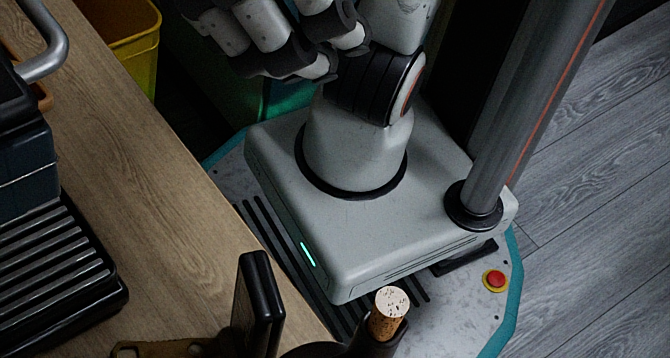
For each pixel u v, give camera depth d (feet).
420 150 4.542
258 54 1.477
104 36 6.134
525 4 3.826
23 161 1.811
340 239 4.168
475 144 4.513
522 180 6.907
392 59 3.805
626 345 6.229
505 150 3.907
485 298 5.246
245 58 1.492
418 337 5.034
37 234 2.476
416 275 5.259
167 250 2.702
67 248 2.466
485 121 4.371
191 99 6.752
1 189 1.837
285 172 4.333
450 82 4.523
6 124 1.721
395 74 3.787
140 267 2.656
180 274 2.664
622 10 8.176
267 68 1.447
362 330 1.801
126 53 5.252
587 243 6.667
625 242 6.728
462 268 5.337
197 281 2.660
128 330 2.540
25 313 2.343
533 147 4.590
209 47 1.584
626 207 6.919
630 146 7.282
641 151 7.270
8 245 2.445
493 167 4.013
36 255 2.506
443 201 4.385
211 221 2.783
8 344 2.362
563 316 6.280
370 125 4.084
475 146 4.519
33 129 1.777
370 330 1.796
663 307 6.455
